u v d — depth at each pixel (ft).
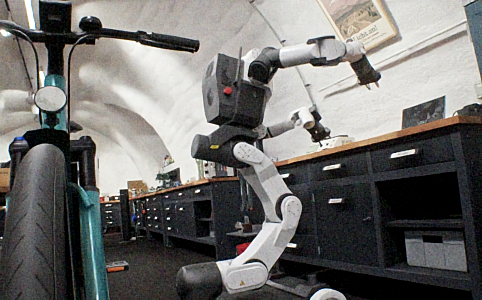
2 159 27.122
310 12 8.330
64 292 0.799
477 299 3.817
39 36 2.252
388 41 7.121
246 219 10.517
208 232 13.072
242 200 10.849
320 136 6.512
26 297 0.716
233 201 11.525
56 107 1.902
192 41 2.863
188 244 17.030
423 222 4.742
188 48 2.718
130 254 14.935
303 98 10.072
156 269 10.931
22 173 1.053
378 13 6.839
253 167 5.213
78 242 3.068
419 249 4.915
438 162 4.312
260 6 9.347
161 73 15.823
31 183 0.991
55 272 0.802
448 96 6.404
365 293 6.287
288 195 5.422
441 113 5.996
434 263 4.684
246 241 11.499
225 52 11.804
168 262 12.125
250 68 4.870
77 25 14.098
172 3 11.254
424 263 4.833
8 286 0.732
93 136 30.801
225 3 10.038
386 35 6.976
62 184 1.125
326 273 8.269
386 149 5.085
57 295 0.766
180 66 14.318
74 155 2.172
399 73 7.203
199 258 12.476
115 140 30.880
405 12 6.523
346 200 5.824
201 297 4.552
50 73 2.391
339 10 7.510
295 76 9.946
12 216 0.882
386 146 5.083
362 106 8.414
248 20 10.021
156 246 17.242
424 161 4.500
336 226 6.115
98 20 2.427
